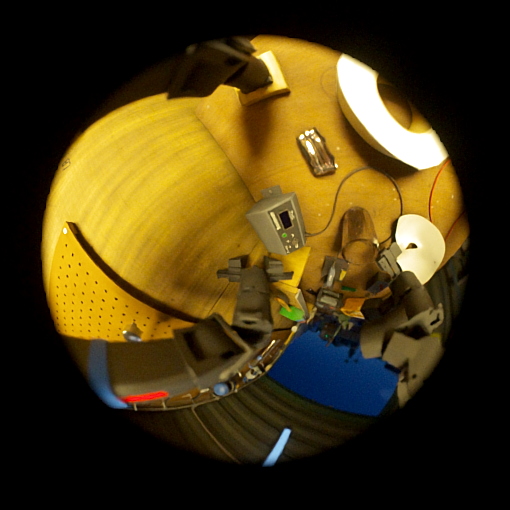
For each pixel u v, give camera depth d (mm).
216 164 179
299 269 272
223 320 116
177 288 166
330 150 84
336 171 106
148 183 92
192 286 191
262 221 216
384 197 69
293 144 109
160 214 127
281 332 659
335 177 116
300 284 631
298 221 211
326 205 171
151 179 94
